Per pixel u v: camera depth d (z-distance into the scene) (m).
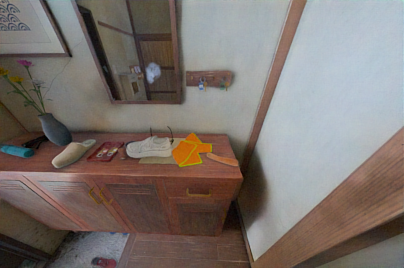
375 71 0.295
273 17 0.526
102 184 0.640
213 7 0.517
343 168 0.357
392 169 0.260
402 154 0.247
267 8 0.512
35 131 0.918
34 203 0.786
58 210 0.832
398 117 0.260
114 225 0.937
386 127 0.276
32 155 0.672
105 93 0.742
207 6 0.516
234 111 0.773
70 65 0.663
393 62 0.268
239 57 0.612
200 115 0.797
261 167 0.811
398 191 0.251
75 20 0.558
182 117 0.811
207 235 0.982
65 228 1.024
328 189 0.396
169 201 0.709
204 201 0.693
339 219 0.354
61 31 0.583
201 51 0.604
